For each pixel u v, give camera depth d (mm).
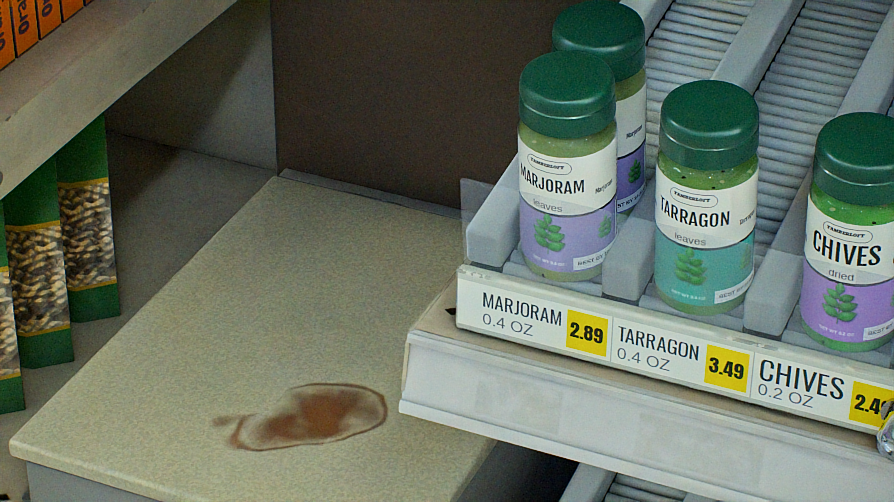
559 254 1021
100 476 1243
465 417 1059
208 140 1678
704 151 949
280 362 1329
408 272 1414
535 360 1103
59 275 1406
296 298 1388
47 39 1287
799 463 999
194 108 1667
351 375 1318
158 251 1559
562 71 986
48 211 1379
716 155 950
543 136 1000
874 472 986
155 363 1327
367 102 1469
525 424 1049
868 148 931
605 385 1026
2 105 1218
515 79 1410
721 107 959
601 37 1006
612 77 982
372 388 1307
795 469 1001
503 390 1050
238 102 1646
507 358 1045
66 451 1253
